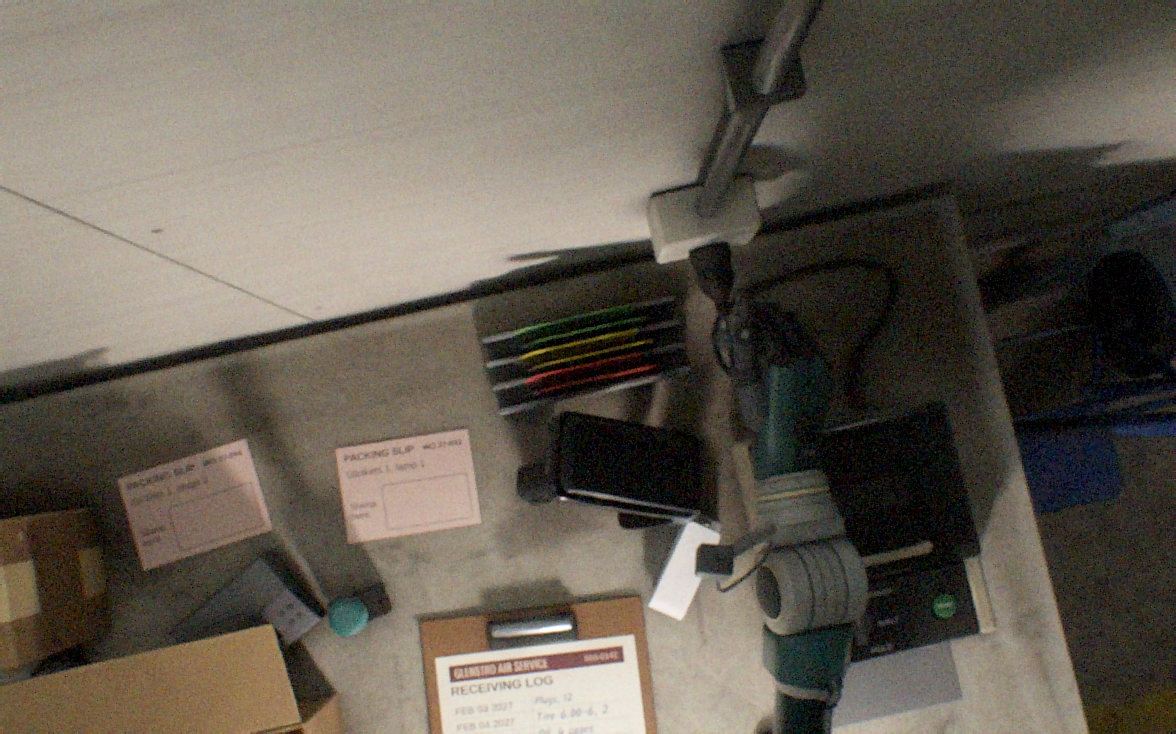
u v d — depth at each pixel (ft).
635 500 3.375
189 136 1.777
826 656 2.840
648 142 2.447
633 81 2.001
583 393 3.664
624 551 3.793
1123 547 6.783
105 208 2.051
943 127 2.974
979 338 3.839
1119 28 2.377
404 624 3.778
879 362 3.833
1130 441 6.825
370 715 3.758
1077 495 6.784
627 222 3.311
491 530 3.798
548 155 2.370
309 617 3.657
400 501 3.800
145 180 1.944
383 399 3.828
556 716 3.743
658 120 2.291
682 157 2.655
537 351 3.603
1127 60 2.682
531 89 1.920
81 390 3.831
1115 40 2.469
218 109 1.690
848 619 2.844
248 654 3.276
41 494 3.808
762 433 2.841
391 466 3.808
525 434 3.819
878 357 3.834
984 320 3.844
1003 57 2.401
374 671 3.768
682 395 3.827
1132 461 6.817
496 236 3.088
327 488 3.808
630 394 3.828
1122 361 6.555
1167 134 3.916
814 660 2.831
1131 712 6.718
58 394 3.831
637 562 3.790
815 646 2.836
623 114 2.192
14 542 3.253
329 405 3.827
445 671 3.753
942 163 3.501
